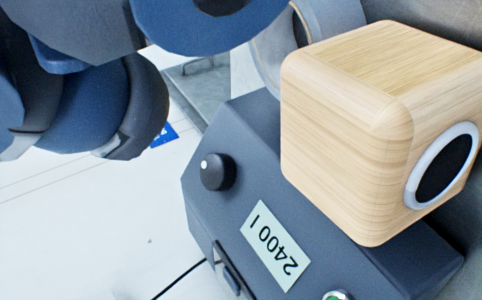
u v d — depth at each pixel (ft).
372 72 0.670
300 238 1.080
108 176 3.013
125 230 2.675
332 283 1.000
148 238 2.634
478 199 0.879
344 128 0.662
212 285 2.409
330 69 0.690
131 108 0.245
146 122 0.253
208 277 2.445
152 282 2.415
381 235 0.741
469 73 0.656
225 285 2.299
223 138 1.334
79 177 3.001
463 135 0.689
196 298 2.349
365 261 0.943
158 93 0.260
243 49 1.557
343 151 0.689
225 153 1.308
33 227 2.678
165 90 0.270
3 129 0.188
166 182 2.982
